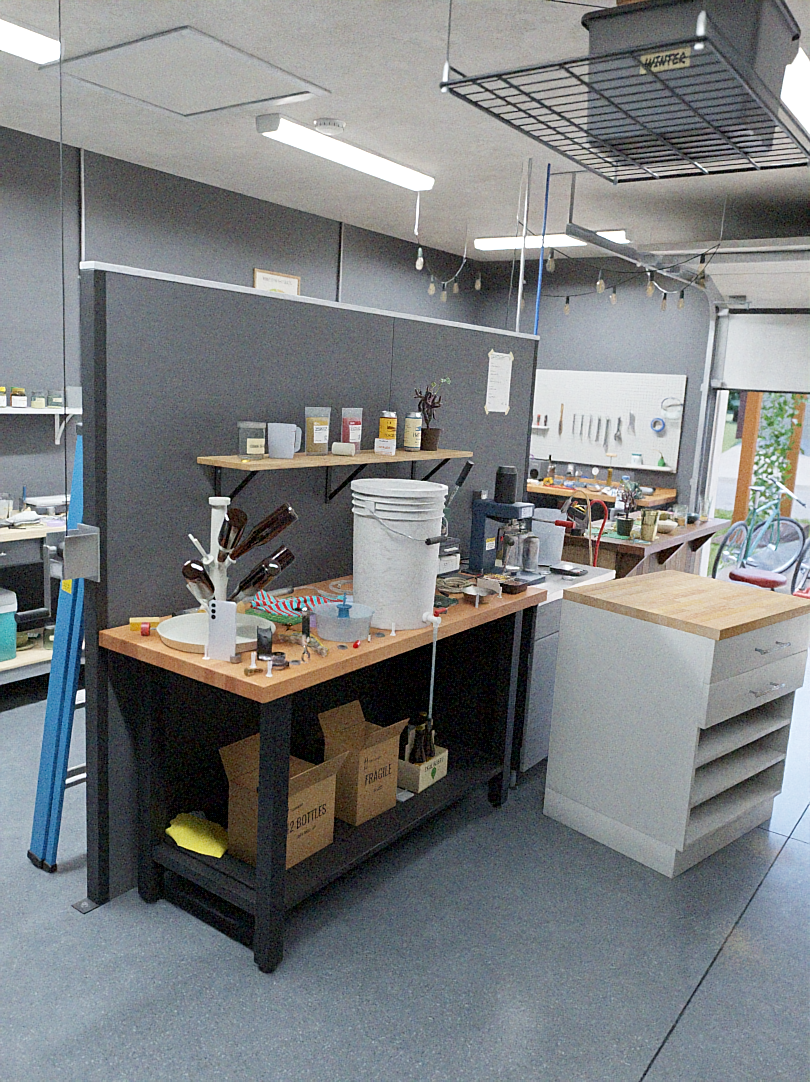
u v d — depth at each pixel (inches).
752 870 125.12
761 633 122.93
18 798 133.94
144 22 114.54
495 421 169.13
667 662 119.57
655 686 121.27
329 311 126.15
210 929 104.97
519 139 158.19
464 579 137.18
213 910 108.72
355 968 99.45
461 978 98.77
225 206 215.37
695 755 117.97
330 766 106.20
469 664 147.24
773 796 138.18
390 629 108.56
